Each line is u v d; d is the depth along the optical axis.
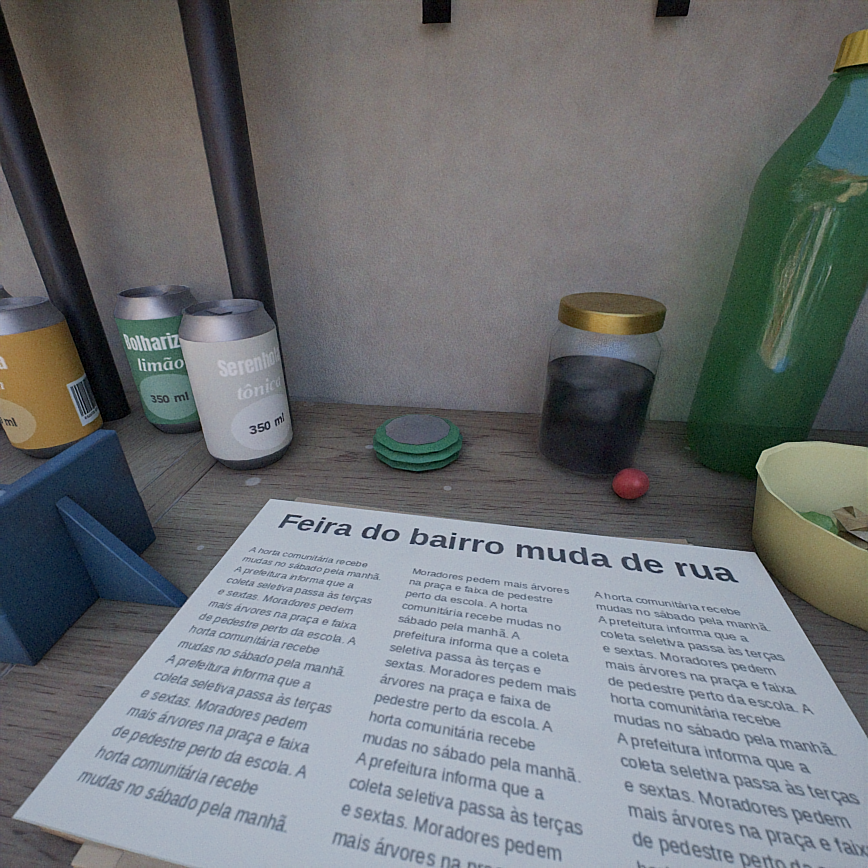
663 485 0.347
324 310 0.442
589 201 0.373
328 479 0.355
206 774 0.164
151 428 0.429
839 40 0.308
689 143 0.346
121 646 0.225
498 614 0.227
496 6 0.323
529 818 0.153
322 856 0.143
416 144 0.369
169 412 0.401
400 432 0.374
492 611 0.229
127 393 0.502
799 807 0.154
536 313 0.420
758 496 0.273
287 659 0.205
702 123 0.340
